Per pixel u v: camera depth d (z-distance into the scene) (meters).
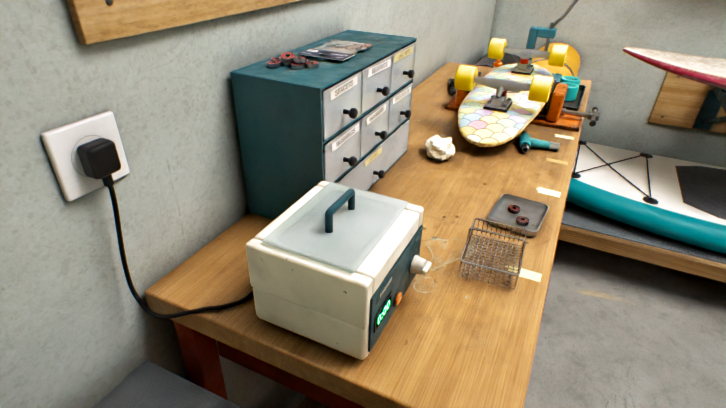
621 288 2.044
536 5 2.334
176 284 0.677
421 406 0.514
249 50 0.753
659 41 2.185
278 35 0.813
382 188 0.938
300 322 0.569
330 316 0.538
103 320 0.625
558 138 1.180
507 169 1.024
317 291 0.526
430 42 1.593
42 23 0.467
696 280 2.105
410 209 0.621
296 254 0.529
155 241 0.672
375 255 0.531
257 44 0.767
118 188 0.593
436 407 0.514
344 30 1.023
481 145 1.059
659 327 1.851
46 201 0.514
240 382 0.997
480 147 1.124
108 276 0.613
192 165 0.701
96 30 0.503
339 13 0.985
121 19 0.526
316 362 0.562
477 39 2.235
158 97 0.613
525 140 1.101
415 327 0.614
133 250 0.640
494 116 1.106
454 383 0.541
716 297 2.012
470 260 0.741
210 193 0.753
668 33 2.157
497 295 0.672
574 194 1.977
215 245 0.760
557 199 0.915
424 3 1.441
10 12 0.440
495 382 0.544
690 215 1.816
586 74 2.380
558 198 0.918
